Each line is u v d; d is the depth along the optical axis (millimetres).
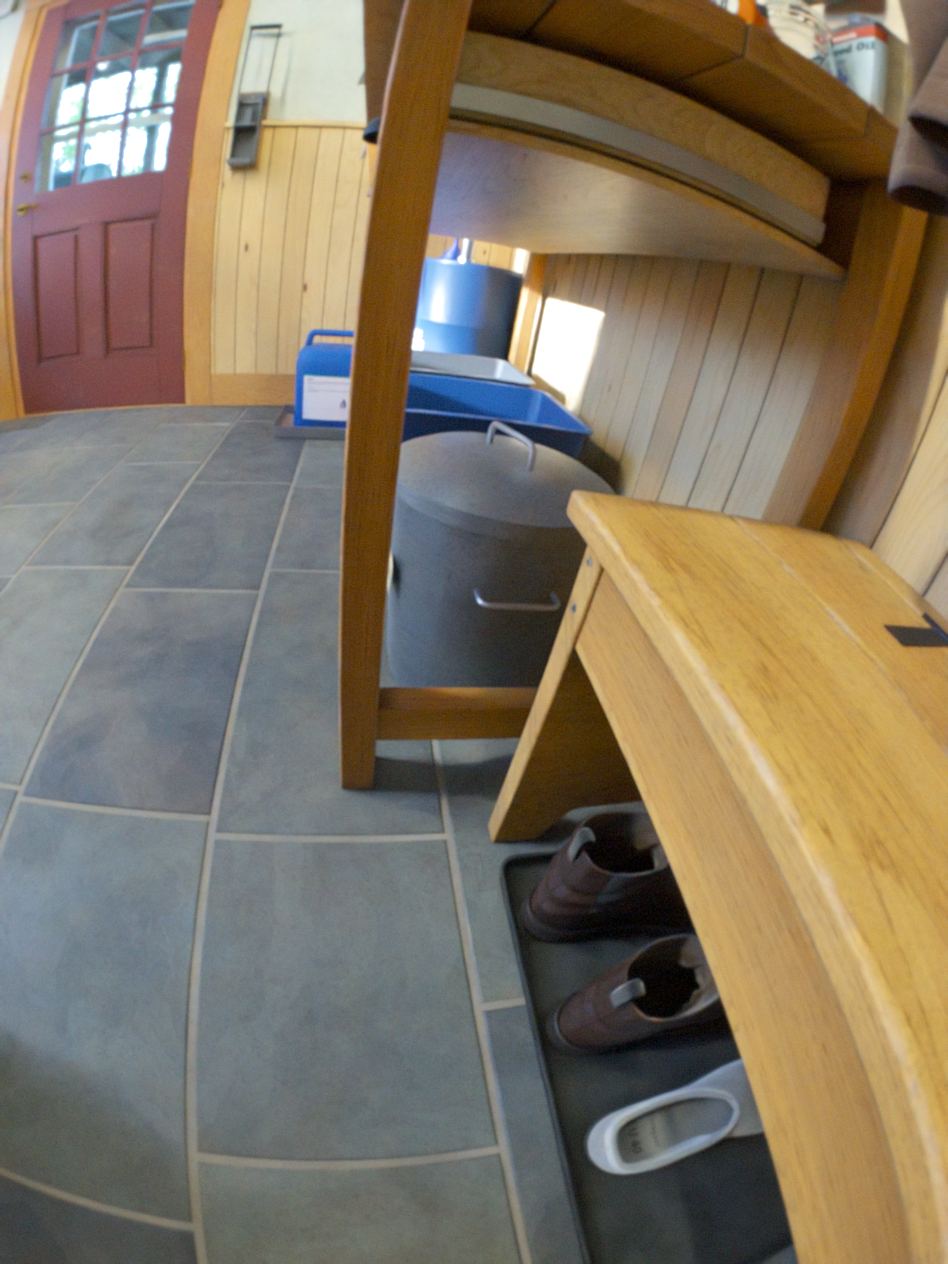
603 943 534
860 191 312
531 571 622
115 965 413
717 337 689
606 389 1076
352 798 657
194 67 990
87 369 1692
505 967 506
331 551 1126
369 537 438
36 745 601
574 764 545
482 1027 449
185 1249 187
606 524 336
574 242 858
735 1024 193
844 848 152
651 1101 347
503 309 1563
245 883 535
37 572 906
